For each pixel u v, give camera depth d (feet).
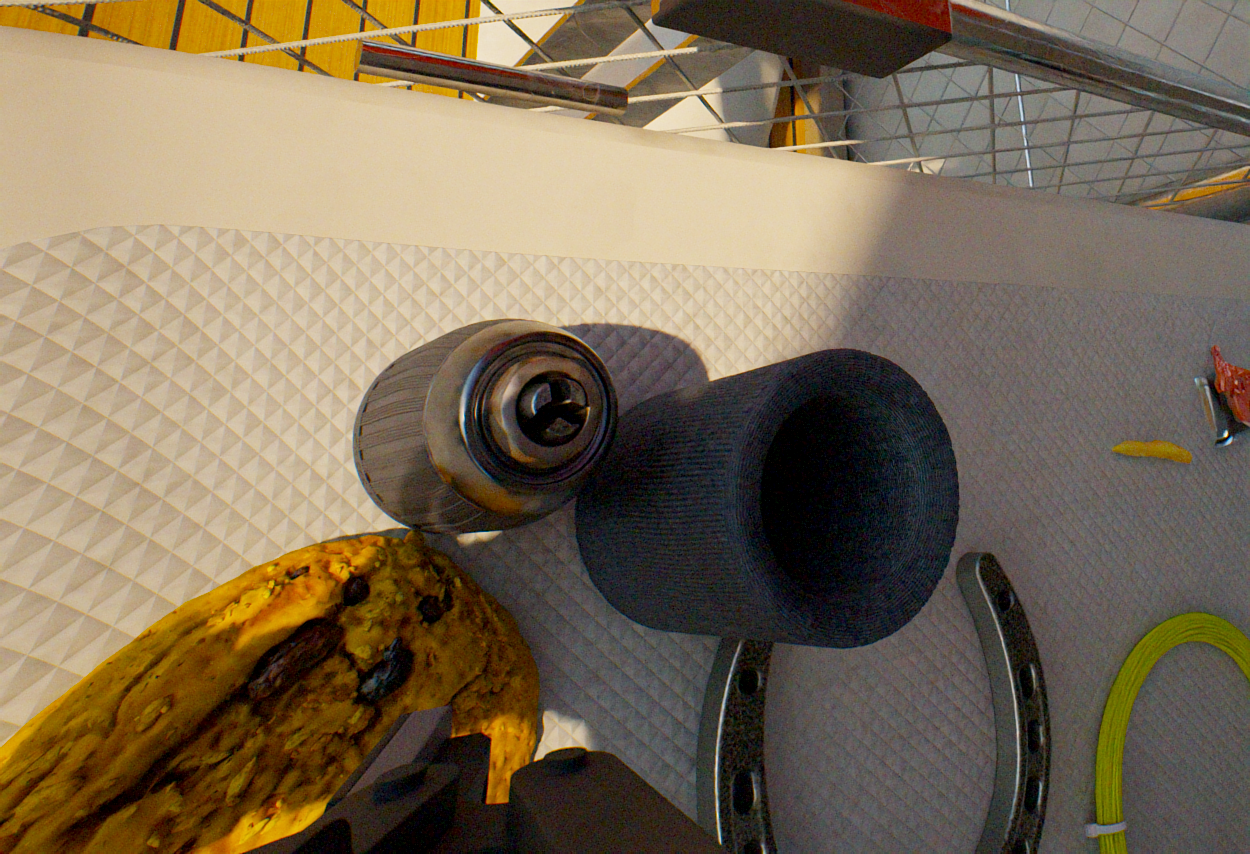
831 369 0.686
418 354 0.637
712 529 0.615
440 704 0.610
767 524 0.851
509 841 0.347
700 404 0.709
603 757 0.379
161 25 2.999
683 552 0.642
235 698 0.563
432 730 0.442
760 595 0.599
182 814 0.539
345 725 0.577
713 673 0.795
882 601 0.661
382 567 0.626
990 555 1.009
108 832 0.527
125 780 0.534
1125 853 1.001
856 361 0.705
